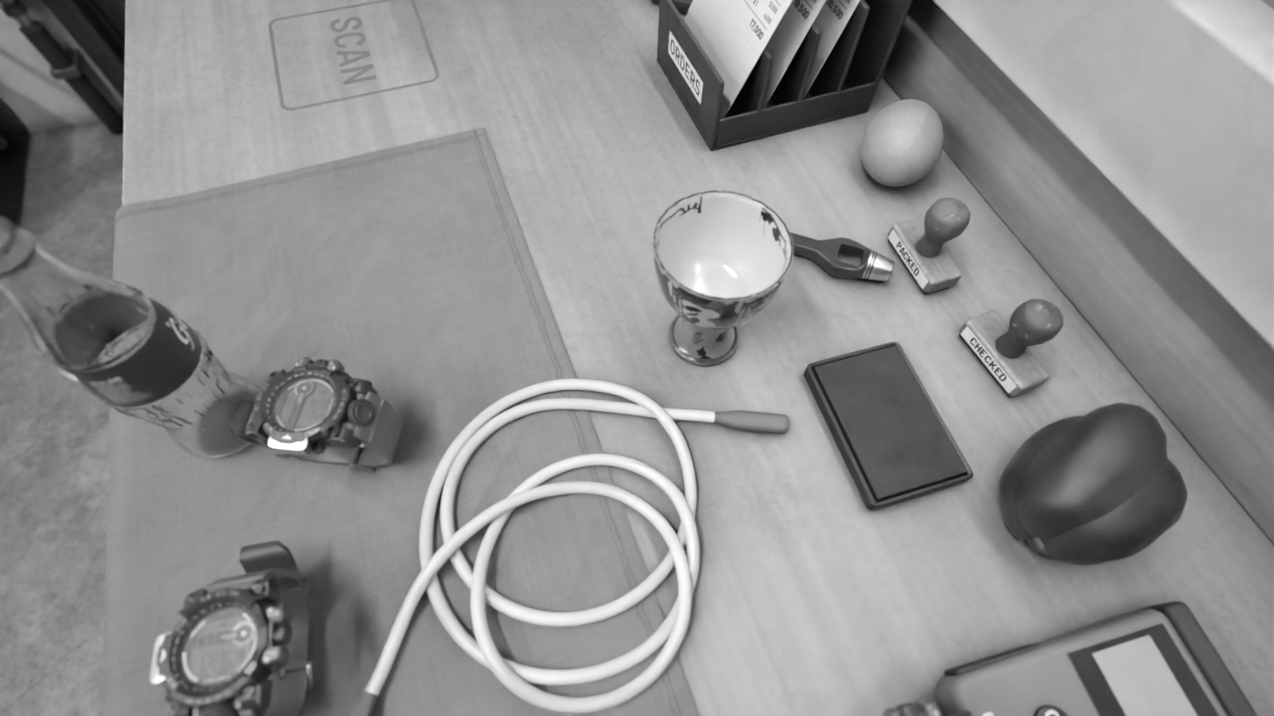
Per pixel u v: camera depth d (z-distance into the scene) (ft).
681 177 1.640
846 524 1.212
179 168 1.591
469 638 1.067
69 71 5.114
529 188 1.602
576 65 1.842
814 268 1.511
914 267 1.474
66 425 4.330
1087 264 1.416
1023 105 1.447
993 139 1.555
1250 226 1.020
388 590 1.119
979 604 1.150
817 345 1.406
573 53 1.868
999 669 1.017
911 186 1.655
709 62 1.539
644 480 1.240
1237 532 1.233
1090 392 1.374
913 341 1.421
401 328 1.382
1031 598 1.158
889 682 1.082
